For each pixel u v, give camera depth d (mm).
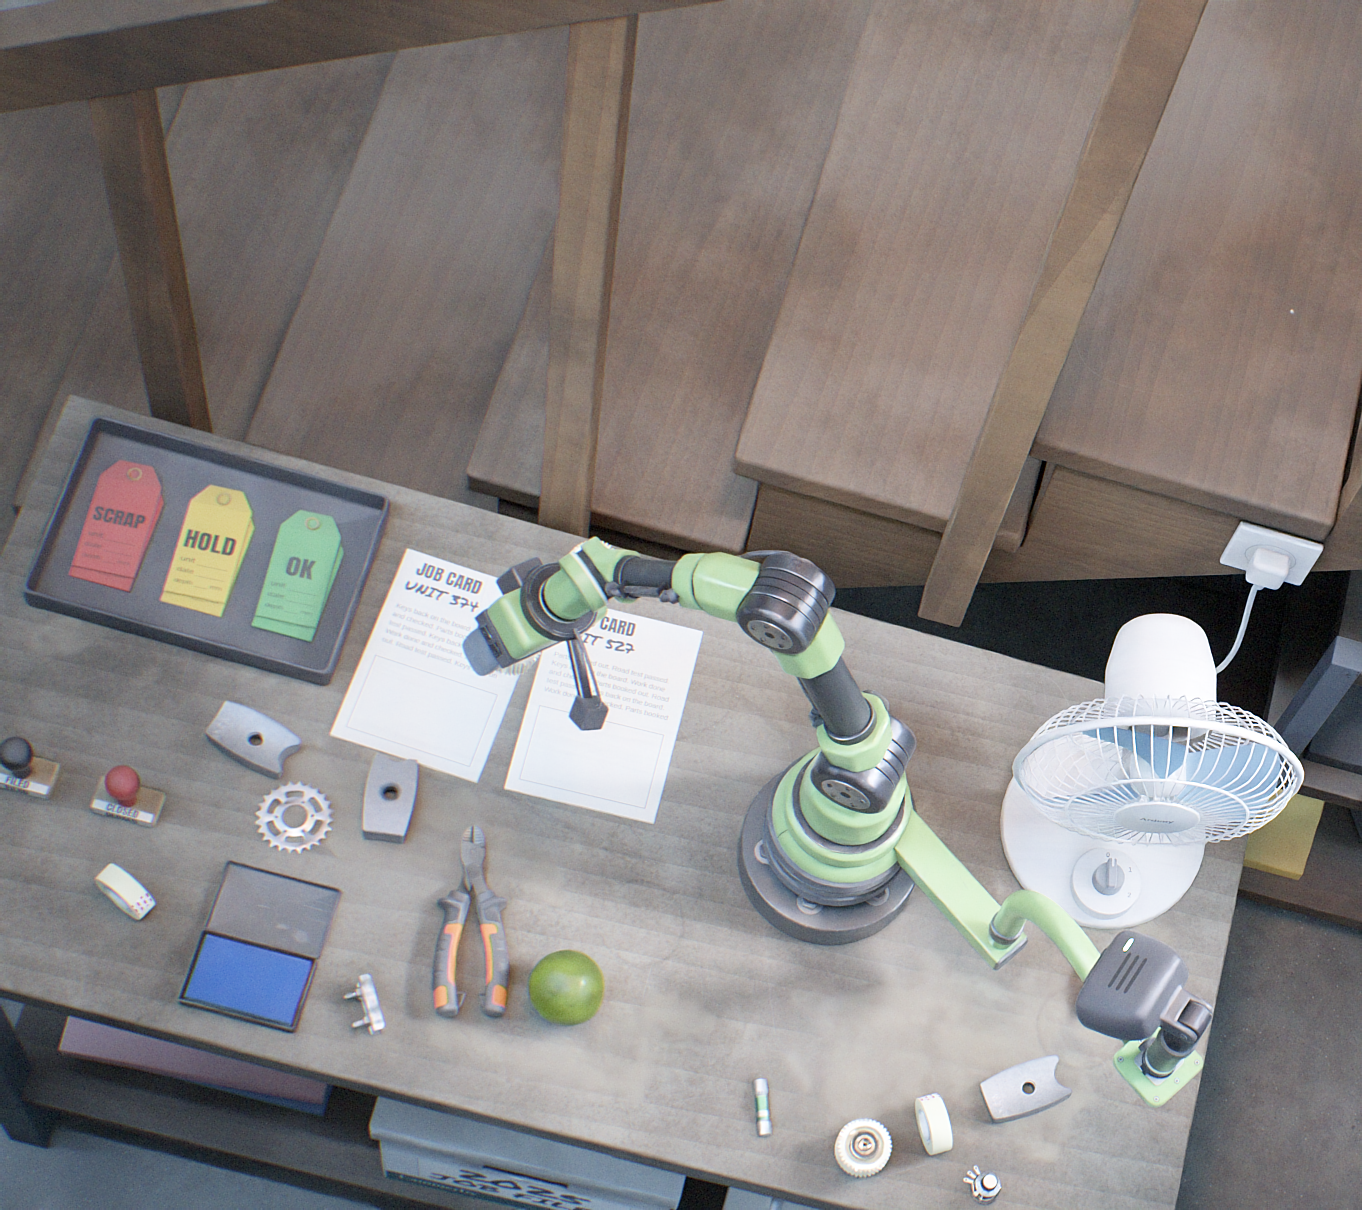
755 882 2732
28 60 2290
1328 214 2815
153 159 2424
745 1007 2730
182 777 2682
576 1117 2650
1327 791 3402
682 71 3172
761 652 2875
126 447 2790
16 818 2628
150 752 2684
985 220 2954
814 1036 2736
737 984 2737
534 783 2761
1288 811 3726
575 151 2270
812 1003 2748
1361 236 2814
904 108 2983
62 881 2617
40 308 3523
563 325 2524
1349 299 2782
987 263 2935
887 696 2890
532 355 2993
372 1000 2624
